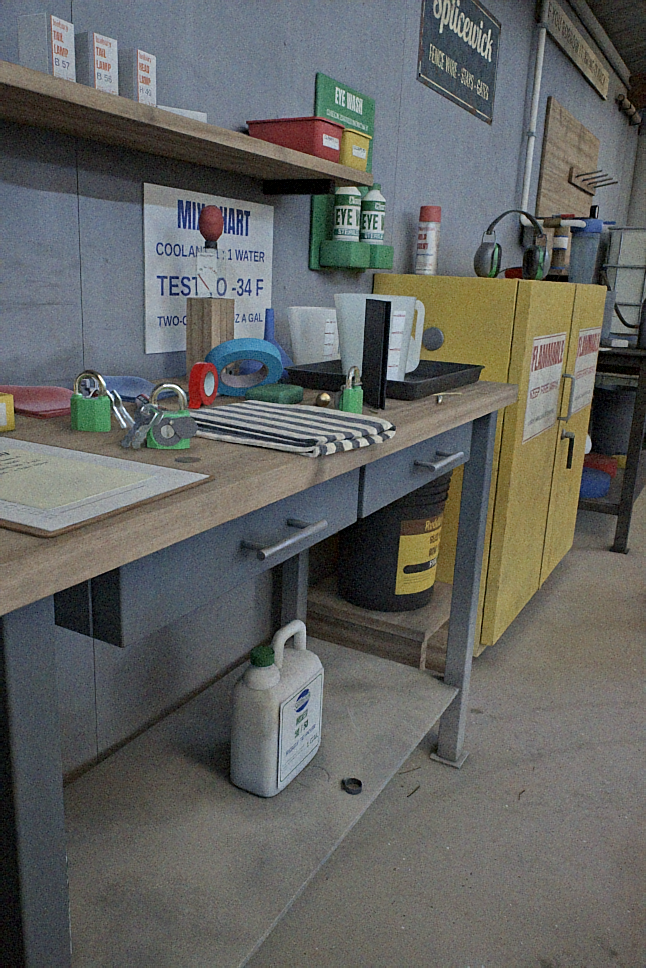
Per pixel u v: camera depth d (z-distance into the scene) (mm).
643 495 4314
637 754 1901
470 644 1765
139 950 1057
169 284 1462
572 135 3829
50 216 1205
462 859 1529
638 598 2866
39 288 1210
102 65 1065
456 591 1733
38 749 637
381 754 1518
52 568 578
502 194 3096
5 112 1048
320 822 1321
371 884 1455
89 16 1208
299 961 1285
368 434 988
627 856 1557
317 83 1787
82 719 1457
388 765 1485
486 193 2930
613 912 1416
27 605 602
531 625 2597
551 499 2637
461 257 2809
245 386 1298
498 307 2051
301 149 1515
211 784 1406
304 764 1450
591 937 1359
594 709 2096
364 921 1370
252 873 1202
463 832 1604
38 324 1219
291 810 1348
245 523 874
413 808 1670
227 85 1522
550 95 3452
